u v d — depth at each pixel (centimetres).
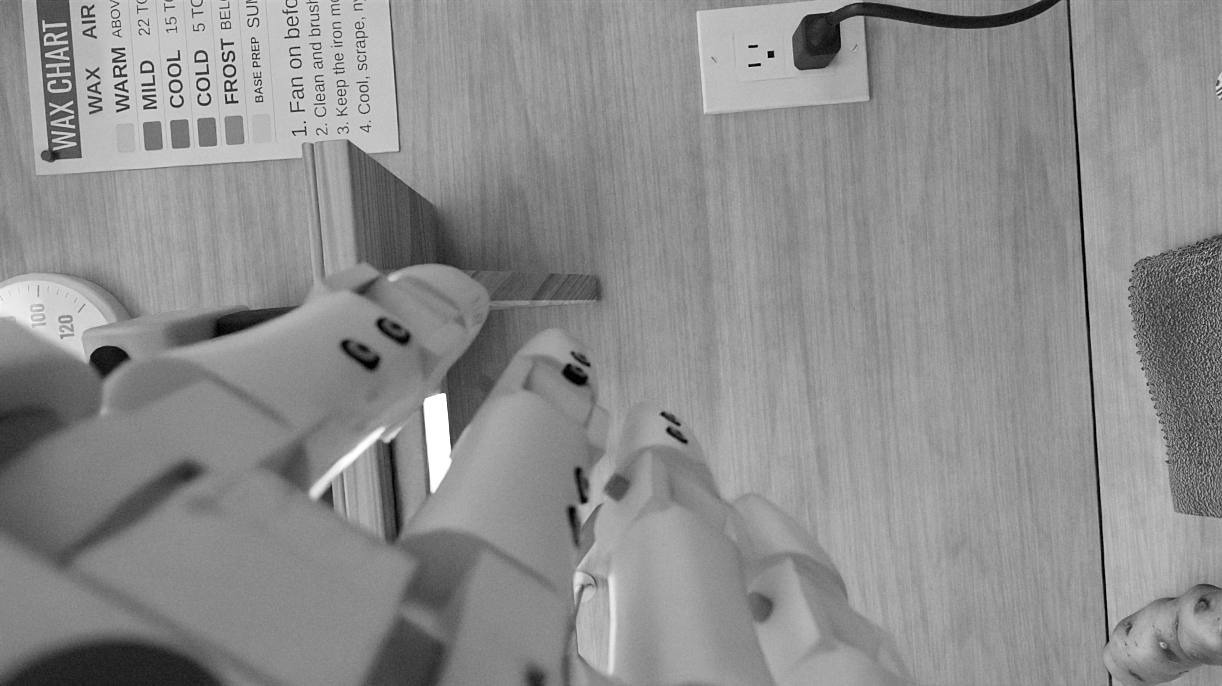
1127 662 38.5
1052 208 44.8
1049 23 44.5
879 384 45.3
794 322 45.3
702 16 44.4
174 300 45.9
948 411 45.3
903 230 45.0
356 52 45.2
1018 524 45.4
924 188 44.9
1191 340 34.6
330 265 31.2
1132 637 38.2
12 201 45.9
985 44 44.6
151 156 45.5
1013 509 45.4
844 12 38.5
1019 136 44.8
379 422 5.6
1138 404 41.4
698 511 7.5
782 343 45.4
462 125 45.3
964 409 45.3
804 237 45.2
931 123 44.8
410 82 45.3
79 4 45.4
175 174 45.7
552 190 45.3
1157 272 35.9
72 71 45.5
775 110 45.0
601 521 7.9
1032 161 44.8
